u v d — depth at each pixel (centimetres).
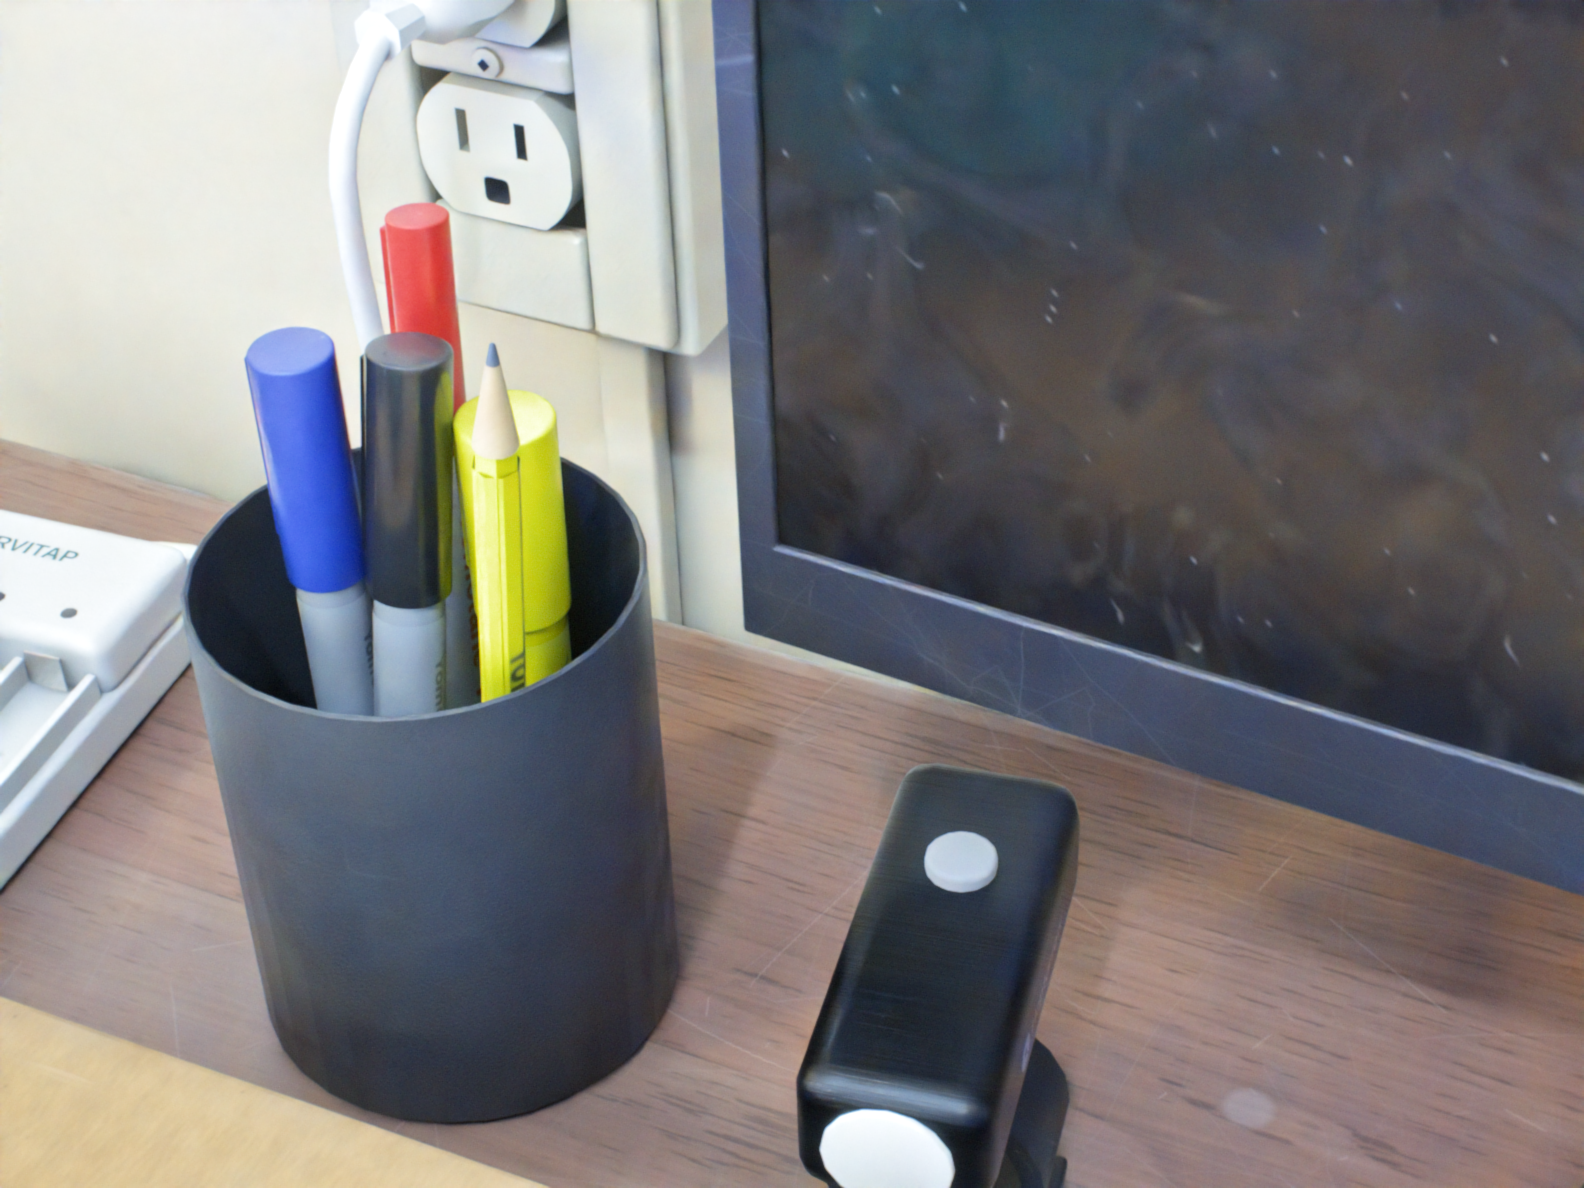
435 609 46.7
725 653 60.3
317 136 60.3
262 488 48.6
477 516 41.9
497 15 48.8
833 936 53.3
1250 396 36.8
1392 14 32.6
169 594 58.8
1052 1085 46.3
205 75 60.7
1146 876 54.3
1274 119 34.2
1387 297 34.9
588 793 46.2
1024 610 41.1
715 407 59.9
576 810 46.1
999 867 44.5
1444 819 39.3
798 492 41.9
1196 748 40.8
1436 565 36.9
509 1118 49.9
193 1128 40.3
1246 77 34.0
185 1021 52.0
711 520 62.0
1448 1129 49.0
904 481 40.7
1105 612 40.3
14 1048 41.6
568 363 61.1
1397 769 39.1
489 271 53.7
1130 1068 50.4
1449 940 52.7
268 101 60.4
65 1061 41.4
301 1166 39.6
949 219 37.5
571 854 46.6
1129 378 37.6
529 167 51.5
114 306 66.6
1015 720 58.3
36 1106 40.7
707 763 57.4
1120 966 52.4
